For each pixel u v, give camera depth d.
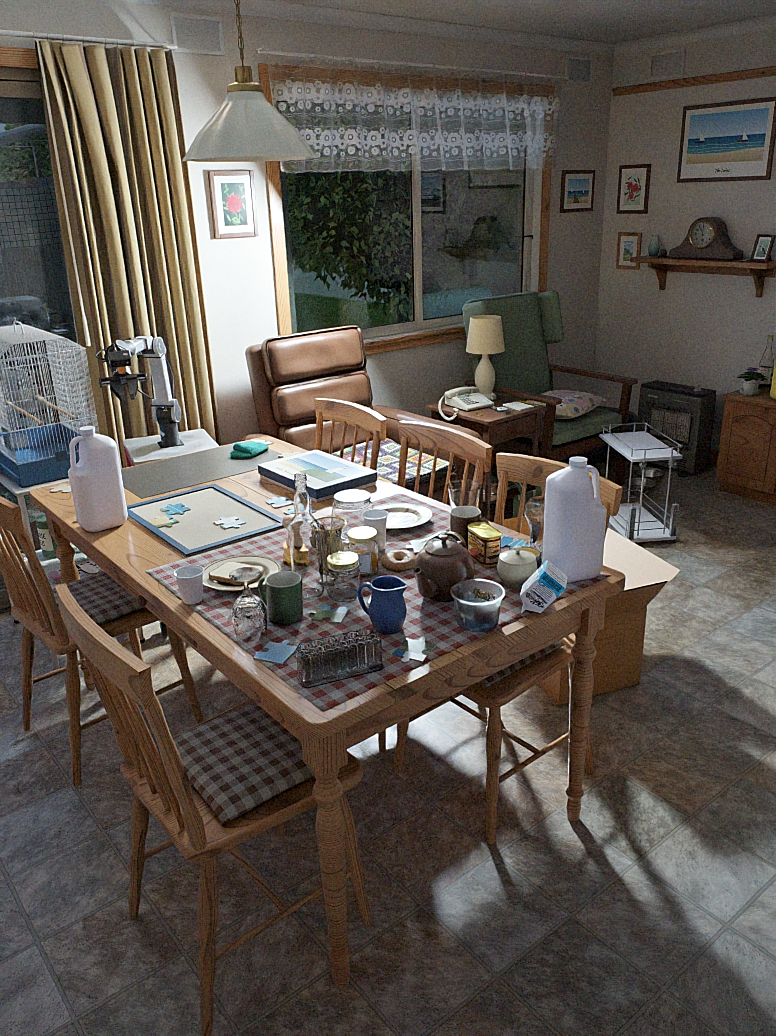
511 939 1.907
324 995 1.788
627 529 4.049
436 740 2.604
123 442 3.256
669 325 5.057
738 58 4.338
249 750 1.811
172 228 3.380
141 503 2.510
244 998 1.787
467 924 1.949
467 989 1.791
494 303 4.596
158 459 3.028
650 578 2.803
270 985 1.815
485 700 2.031
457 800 2.346
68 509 2.506
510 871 2.097
